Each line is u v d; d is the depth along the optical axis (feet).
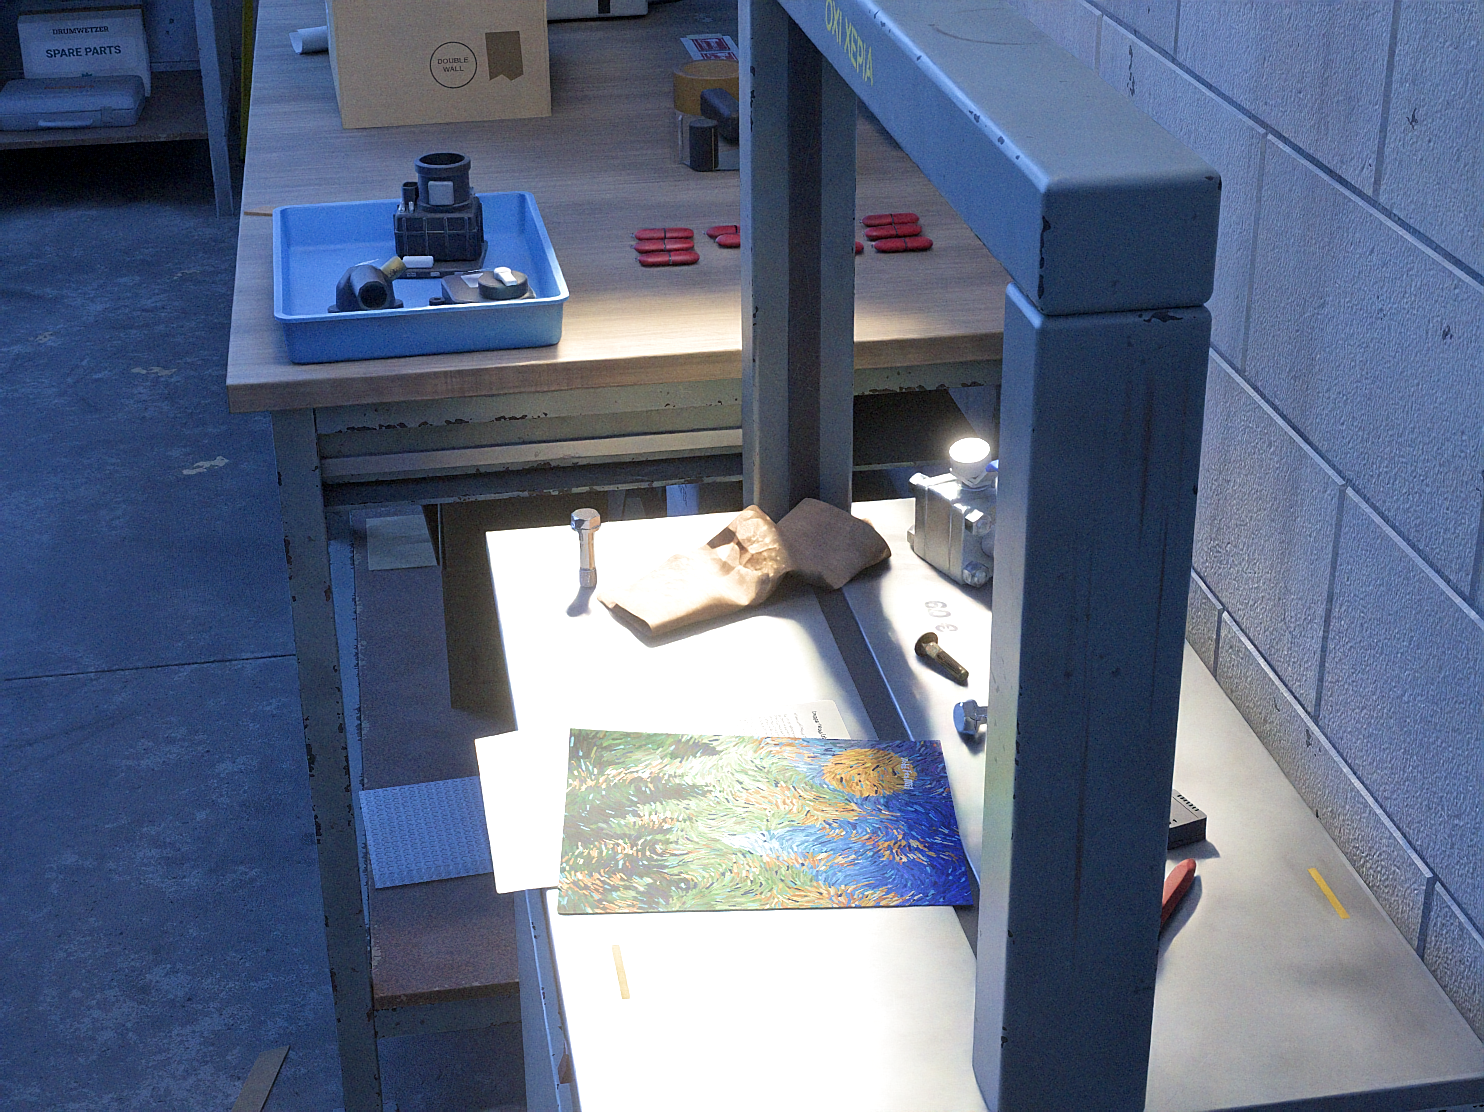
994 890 4.229
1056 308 3.640
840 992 4.771
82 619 11.872
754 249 6.346
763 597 6.318
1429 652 4.949
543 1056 6.120
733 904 5.054
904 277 7.633
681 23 10.977
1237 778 5.521
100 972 9.127
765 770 5.558
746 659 6.076
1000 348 7.197
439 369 6.909
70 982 9.069
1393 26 4.878
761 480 6.648
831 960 4.872
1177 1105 4.440
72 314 16.037
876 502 6.967
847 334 6.498
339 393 6.882
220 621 11.842
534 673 6.015
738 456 7.626
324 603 7.278
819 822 5.347
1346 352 5.252
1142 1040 4.317
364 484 7.442
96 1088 8.483
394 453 7.295
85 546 12.658
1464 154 4.604
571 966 4.859
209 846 9.943
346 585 10.827
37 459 13.748
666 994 4.769
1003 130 3.811
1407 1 4.797
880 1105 4.447
